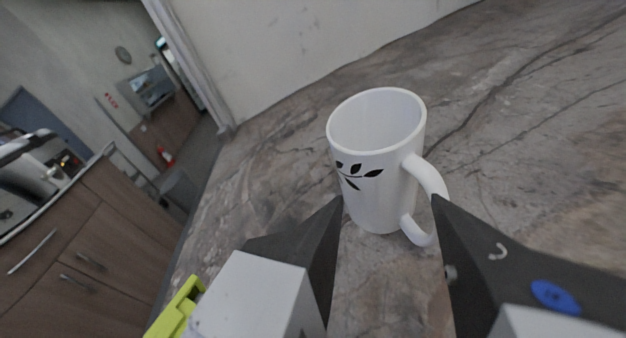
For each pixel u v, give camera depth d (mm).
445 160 184
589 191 110
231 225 274
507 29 278
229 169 399
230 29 425
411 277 135
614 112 133
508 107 184
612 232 96
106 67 2487
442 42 347
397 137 169
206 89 456
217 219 300
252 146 421
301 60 483
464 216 60
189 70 426
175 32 375
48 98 2098
